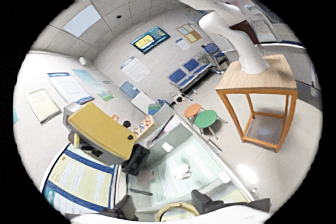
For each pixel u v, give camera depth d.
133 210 0.055
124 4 0.581
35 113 0.163
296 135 0.271
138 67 2.222
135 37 1.844
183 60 2.376
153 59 2.219
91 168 0.314
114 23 1.073
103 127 0.243
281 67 0.175
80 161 0.304
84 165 0.300
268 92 0.240
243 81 0.353
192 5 0.148
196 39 2.144
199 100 2.037
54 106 0.361
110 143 0.229
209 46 2.184
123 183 0.294
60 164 0.191
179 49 2.224
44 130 0.209
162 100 2.707
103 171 0.345
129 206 0.054
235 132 0.949
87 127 0.197
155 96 2.622
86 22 0.493
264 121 0.713
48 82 0.347
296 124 0.313
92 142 0.206
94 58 1.798
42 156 0.115
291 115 0.173
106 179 0.310
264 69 0.265
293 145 0.263
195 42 2.195
